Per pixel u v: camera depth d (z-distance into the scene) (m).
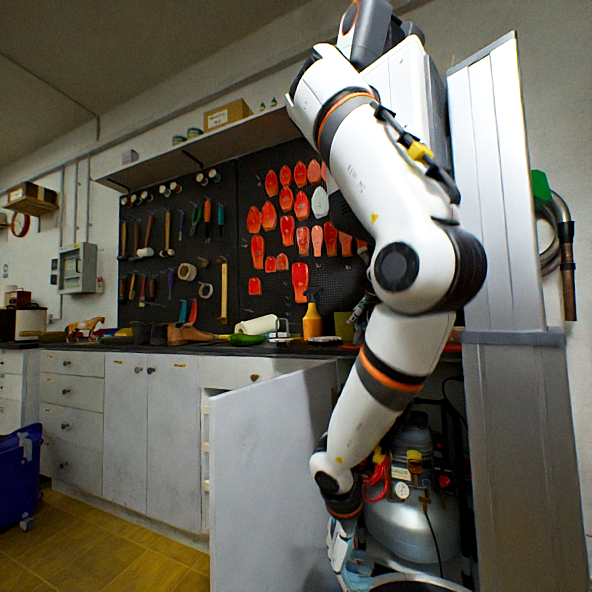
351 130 0.295
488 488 0.361
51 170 2.449
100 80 1.913
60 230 2.325
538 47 1.052
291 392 0.635
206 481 1.022
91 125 2.282
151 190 1.883
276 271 1.441
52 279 2.279
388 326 0.254
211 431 0.459
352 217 0.458
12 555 1.087
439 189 0.250
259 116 1.316
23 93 1.999
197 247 1.680
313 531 0.669
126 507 1.263
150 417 1.144
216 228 1.626
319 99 0.331
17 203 2.282
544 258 0.942
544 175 0.924
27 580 0.978
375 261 0.257
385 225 0.250
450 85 0.422
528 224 0.351
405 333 0.246
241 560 0.481
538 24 1.056
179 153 1.585
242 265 1.533
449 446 1.082
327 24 1.430
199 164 1.703
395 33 0.540
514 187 0.362
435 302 0.225
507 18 1.100
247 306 1.504
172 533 1.141
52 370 1.468
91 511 1.330
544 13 1.050
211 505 0.451
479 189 0.392
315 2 1.467
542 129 1.033
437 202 0.236
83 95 2.034
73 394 1.378
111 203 2.110
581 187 0.978
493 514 0.360
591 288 0.952
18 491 1.212
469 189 0.399
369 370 0.280
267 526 0.540
